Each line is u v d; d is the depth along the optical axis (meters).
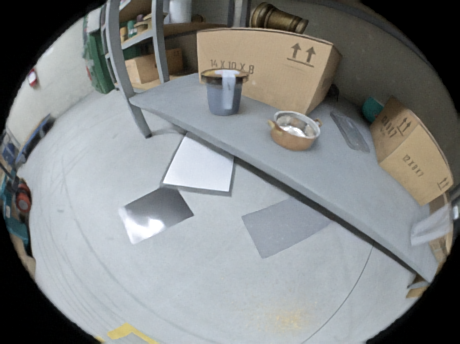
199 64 0.338
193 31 0.562
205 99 0.330
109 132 0.603
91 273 0.214
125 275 0.254
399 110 0.166
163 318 0.183
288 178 0.209
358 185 0.203
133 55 0.928
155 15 0.173
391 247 0.131
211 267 0.312
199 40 0.253
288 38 0.155
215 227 0.379
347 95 0.507
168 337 0.124
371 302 0.149
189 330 0.166
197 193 0.436
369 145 0.282
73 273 0.173
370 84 0.362
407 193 0.195
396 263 0.235
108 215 0.359
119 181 0.438
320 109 0.354
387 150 0.214
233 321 0.205
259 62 0.243
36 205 0.259
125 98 0.359
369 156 0.254
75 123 0.714
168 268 0.296
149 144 0.548
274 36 0.165
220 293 0.266
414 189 0.177
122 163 0.485
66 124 0.736
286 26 0.166
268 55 0.216
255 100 0.339
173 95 0.349
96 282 0.199
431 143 0.083
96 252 0.272
